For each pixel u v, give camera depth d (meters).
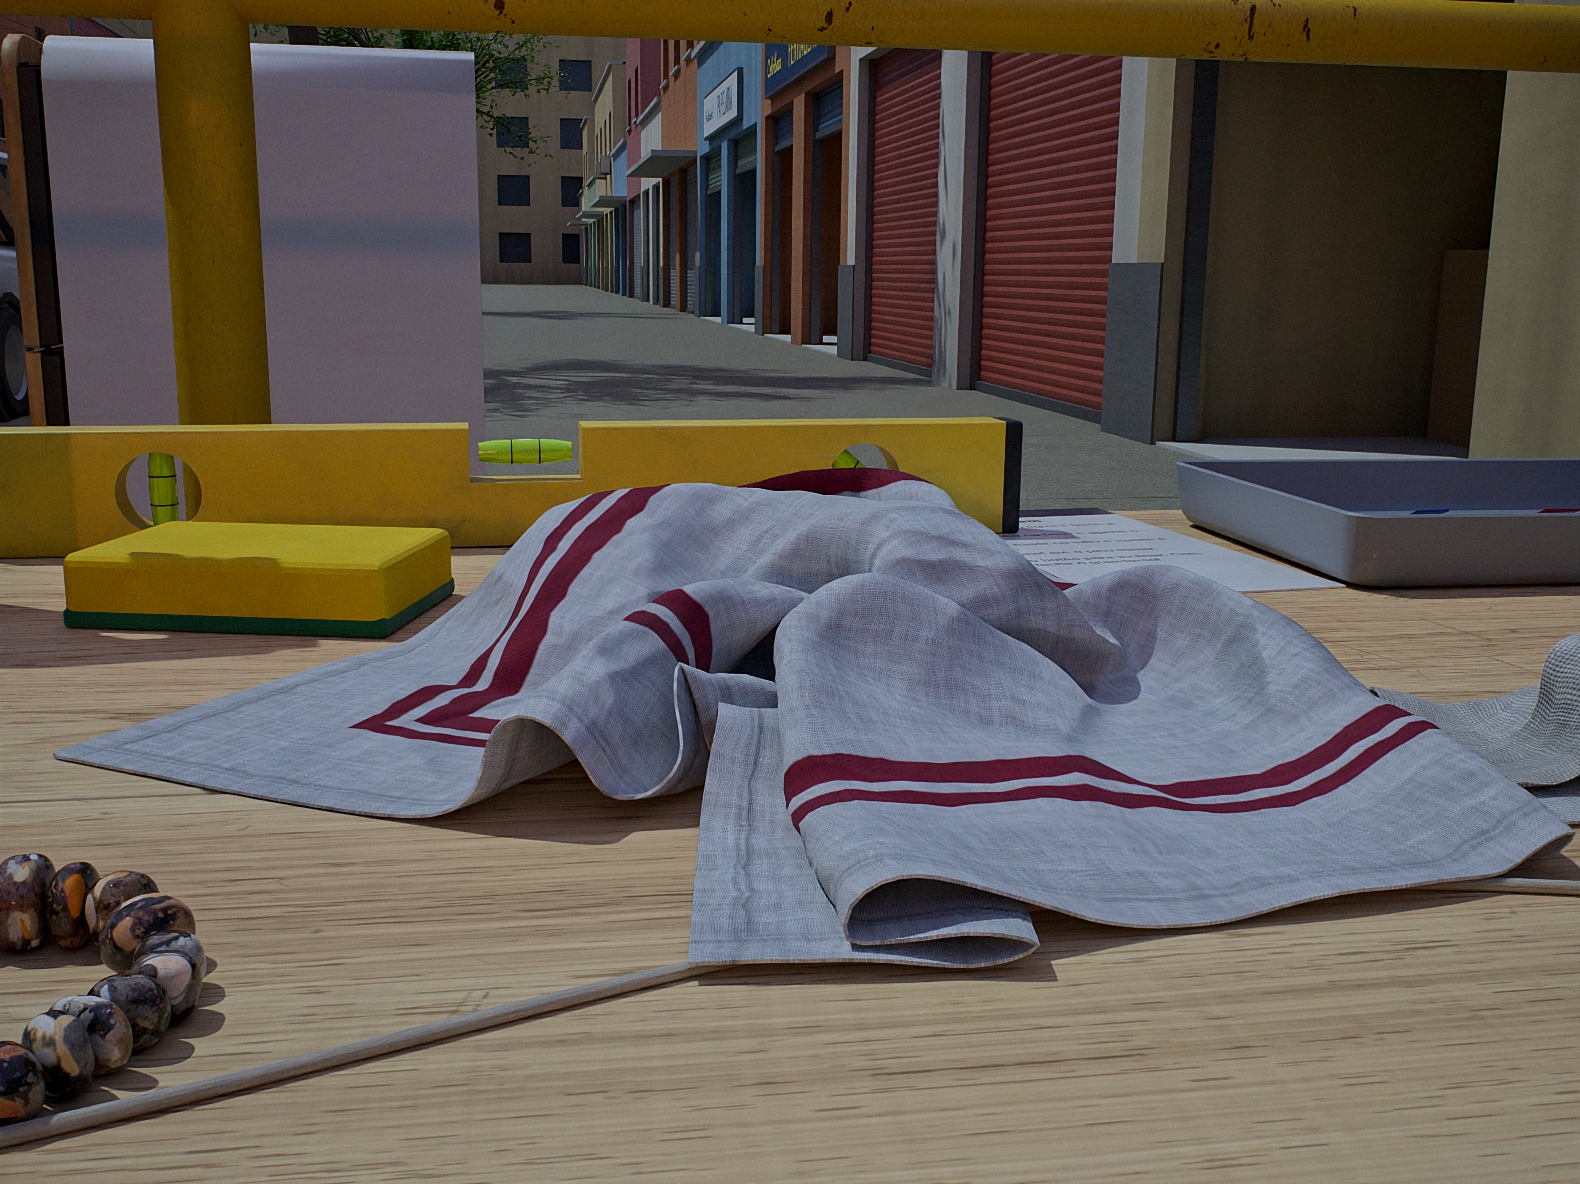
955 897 0.285
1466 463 0.791
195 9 0.785
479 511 0.674
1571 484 0.801
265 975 0.268
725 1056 0.243
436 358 1.992
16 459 0.632
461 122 1.940
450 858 0.322
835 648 0.385
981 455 0.715
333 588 0.508
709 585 0.401
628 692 0.359
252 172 0.822
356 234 1.943
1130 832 0.328
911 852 0.287
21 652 0.488
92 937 0.273
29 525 0.638
